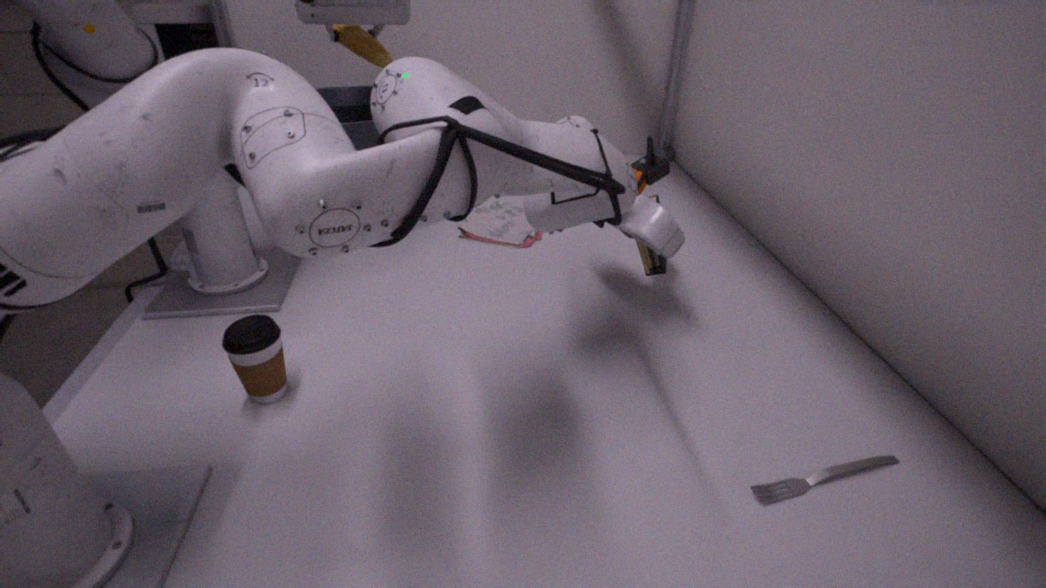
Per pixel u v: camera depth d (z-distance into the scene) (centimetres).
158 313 86.2
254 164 37.8
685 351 81.4
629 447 65.9
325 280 96.9
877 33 77.9
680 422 69.4
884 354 80.2
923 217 72.1
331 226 37.9
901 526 57.5
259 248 104.2
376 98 45.5
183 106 37.1
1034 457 59.8
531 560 53.8
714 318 88.6
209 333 83.7
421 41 132.9
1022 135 59.1
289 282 95.2
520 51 137.1
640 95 146.9
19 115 195.5
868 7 79.3
